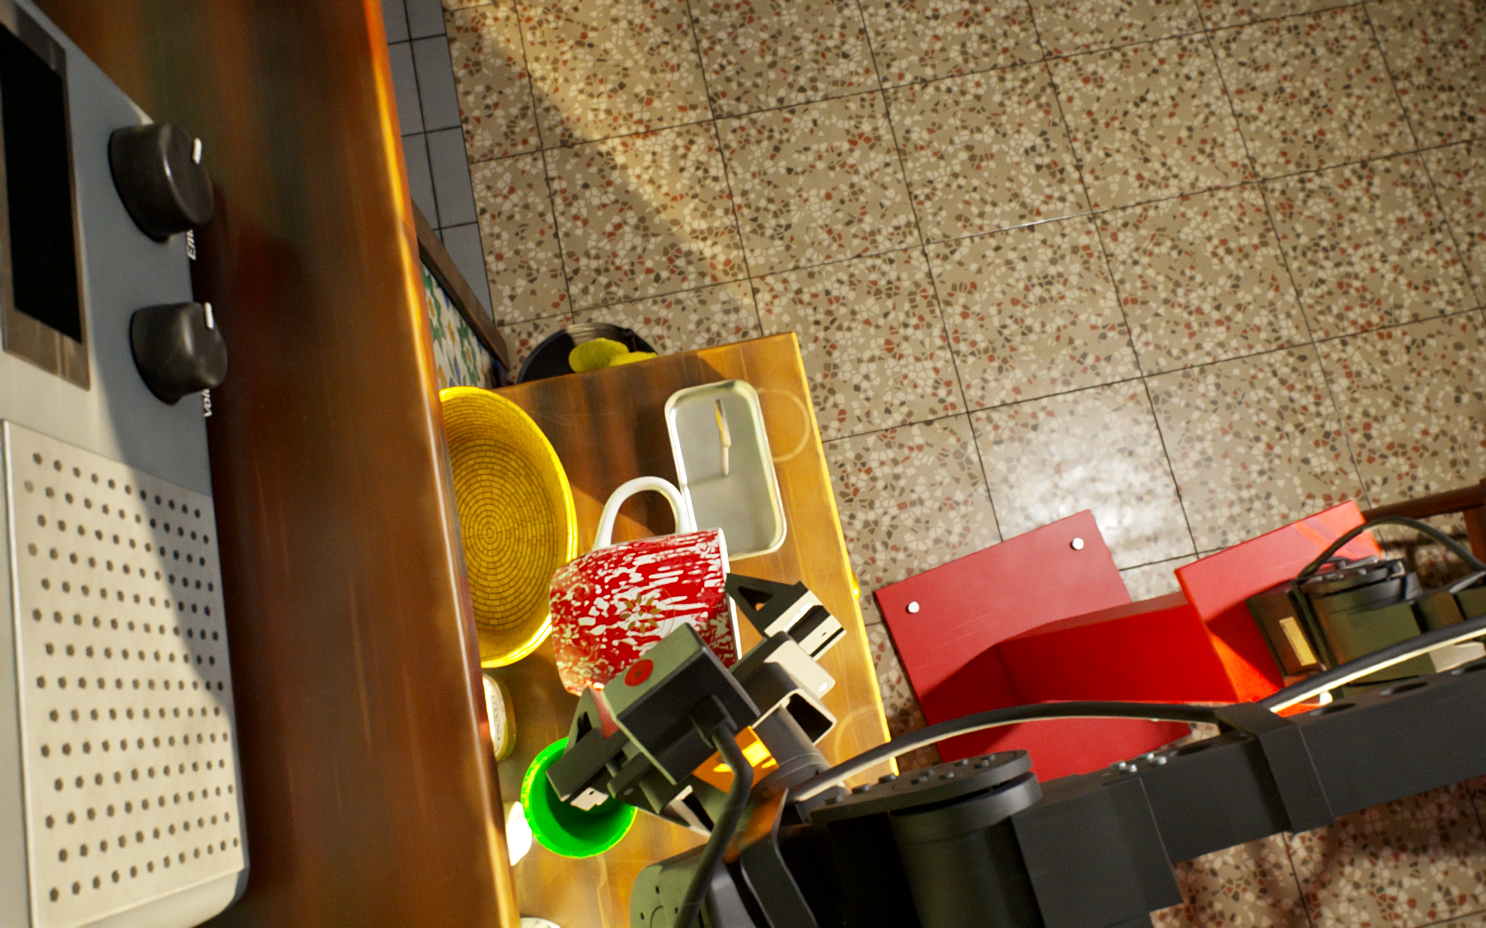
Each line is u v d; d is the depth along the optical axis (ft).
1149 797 1.217
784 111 6.589
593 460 3.039
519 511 2.831
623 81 6.608
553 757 2.584
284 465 1.153
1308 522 3.055
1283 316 6.362
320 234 1.215
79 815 0.772
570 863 2.791
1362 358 6.314
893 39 6.724
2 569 0.751
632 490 1.891
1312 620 2.645
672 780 1.288
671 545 1.796
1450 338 6.357
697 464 3.034
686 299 6.292
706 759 1.296
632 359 3.404
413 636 1.115
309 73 1.261
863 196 6.472
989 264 6.390
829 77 6.651
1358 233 6.499
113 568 0.880
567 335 5.347
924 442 6.129
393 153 1.251
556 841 2.506
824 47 6.698
